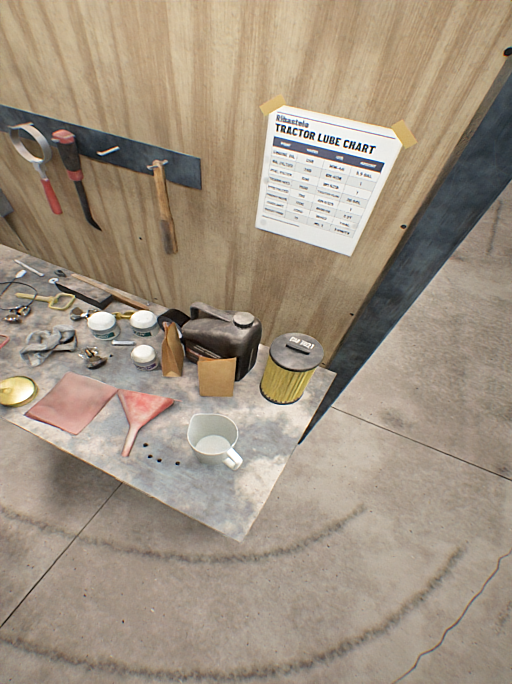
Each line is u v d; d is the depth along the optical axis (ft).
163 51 1.973
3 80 2.614
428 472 5.982
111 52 2.103
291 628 4.598
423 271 2.370
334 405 6.692
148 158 2.594
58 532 5.142
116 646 4.401
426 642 4.580
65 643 4.393
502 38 1.390
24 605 4.603
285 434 3.322
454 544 5.315
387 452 6.165
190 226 2.991
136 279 4.067
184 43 1.895
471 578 5.052
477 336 7.994
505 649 4.577
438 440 6.357
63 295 4.236
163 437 3.241
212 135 2.246
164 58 2.000
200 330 3.137
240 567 4.989
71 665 4.272
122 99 2.318
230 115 2.096
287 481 5.766
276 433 3.323
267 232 2.682
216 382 3.299
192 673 4.283
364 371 7.222
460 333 8.024
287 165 2.184
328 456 6.065
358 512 5.526
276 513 5.455
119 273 4.125
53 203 3.311
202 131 2.254
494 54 1.434
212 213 2.769
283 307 3.318
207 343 3.198
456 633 4.654
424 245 2.219
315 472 5.882
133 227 3.332
